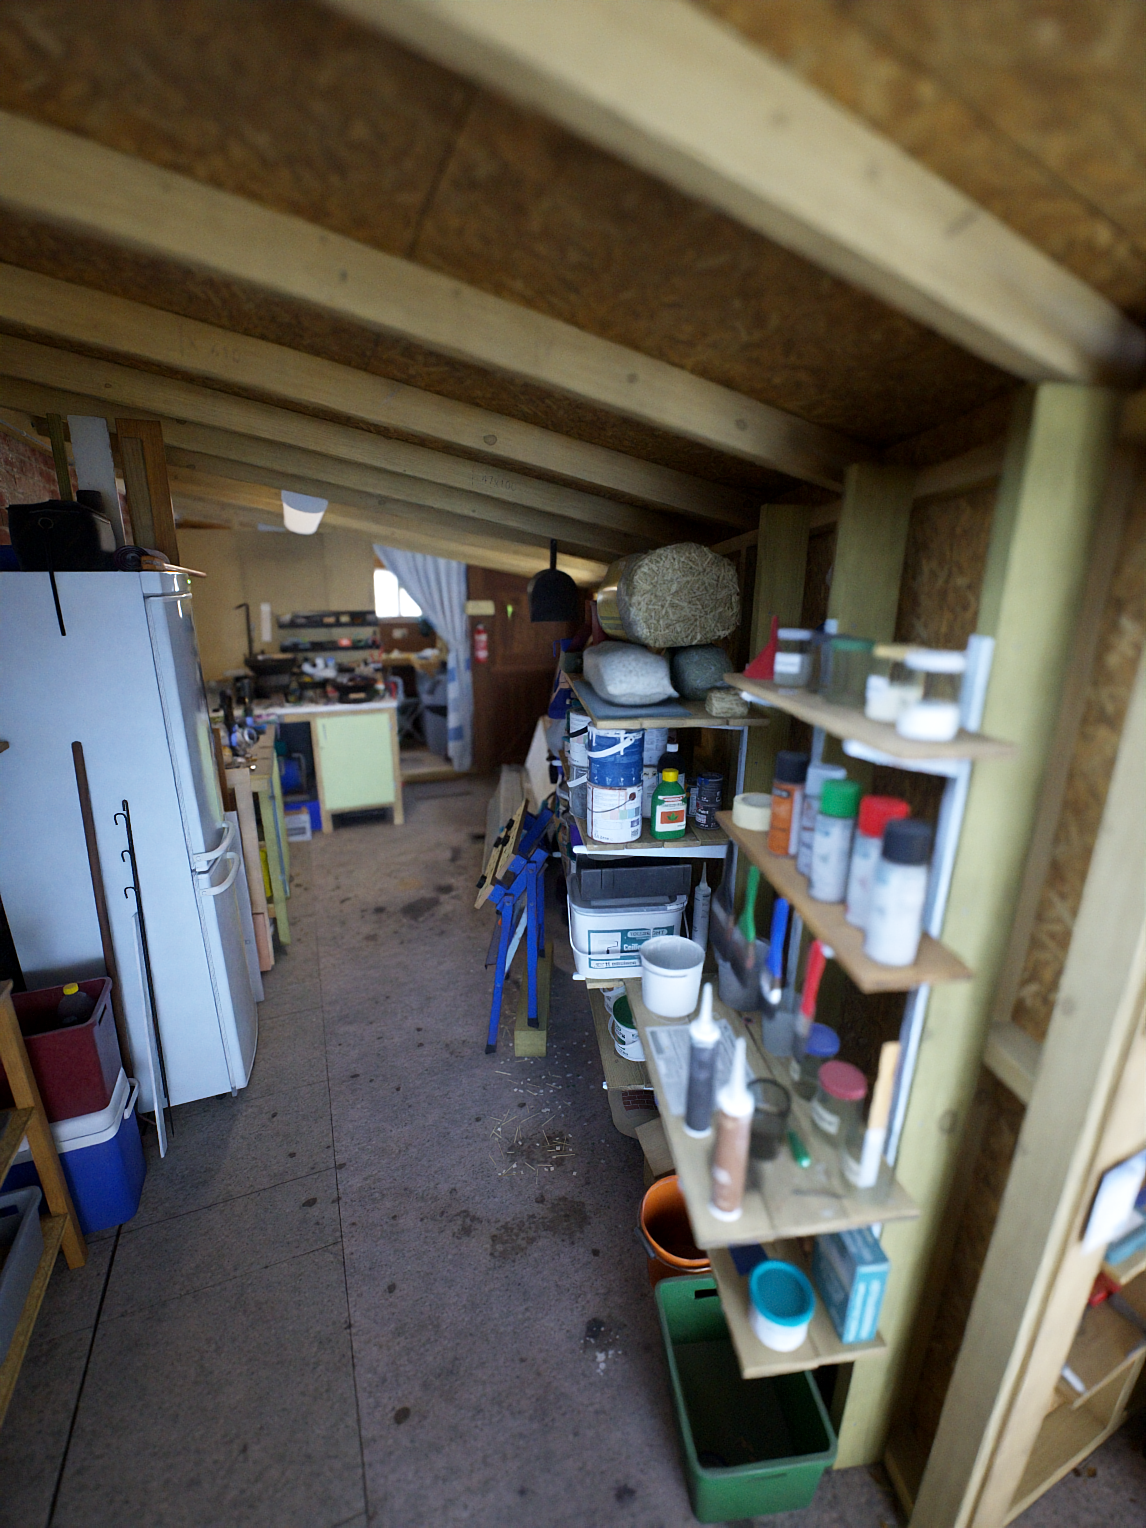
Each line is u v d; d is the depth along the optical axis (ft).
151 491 7.767
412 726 25.632
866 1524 4.131
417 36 1.547
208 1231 6.073
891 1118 3.601
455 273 3.307
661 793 5.884
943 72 1.731
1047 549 2.697
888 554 4.047
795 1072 4.049
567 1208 6.364
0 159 2.568
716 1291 5.599
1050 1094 2.951
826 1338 3.656
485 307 3.442
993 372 3.301
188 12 1.952
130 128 2.555
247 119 2.404
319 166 2.620
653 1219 5.826
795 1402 4.538
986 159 1.993
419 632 24.550
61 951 6.485
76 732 6.057
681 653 5.971
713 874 8.981
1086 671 3.015
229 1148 6.993
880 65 1.748
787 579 5.431
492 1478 4.367
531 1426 4.658
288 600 15.903
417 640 24.598
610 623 6.277
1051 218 2.182
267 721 13.658
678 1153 3.668
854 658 4.216
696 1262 5.122
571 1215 6.292
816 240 2.051
